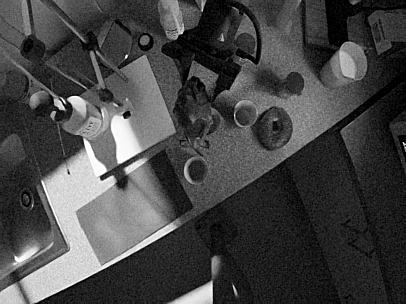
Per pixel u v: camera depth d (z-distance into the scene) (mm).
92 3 597
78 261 595
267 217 1504
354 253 886
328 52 617
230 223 1468
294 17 620
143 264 1491
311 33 596
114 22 610
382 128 610
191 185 604
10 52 525
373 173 606
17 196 769
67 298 1477
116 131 586
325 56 617
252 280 1489
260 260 1494
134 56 615
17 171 772
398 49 546
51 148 606
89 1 583
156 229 596
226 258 965
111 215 598
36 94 337
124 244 594
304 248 1496
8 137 607
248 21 619
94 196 602
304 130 609
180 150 607
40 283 591
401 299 591
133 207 599
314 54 617
